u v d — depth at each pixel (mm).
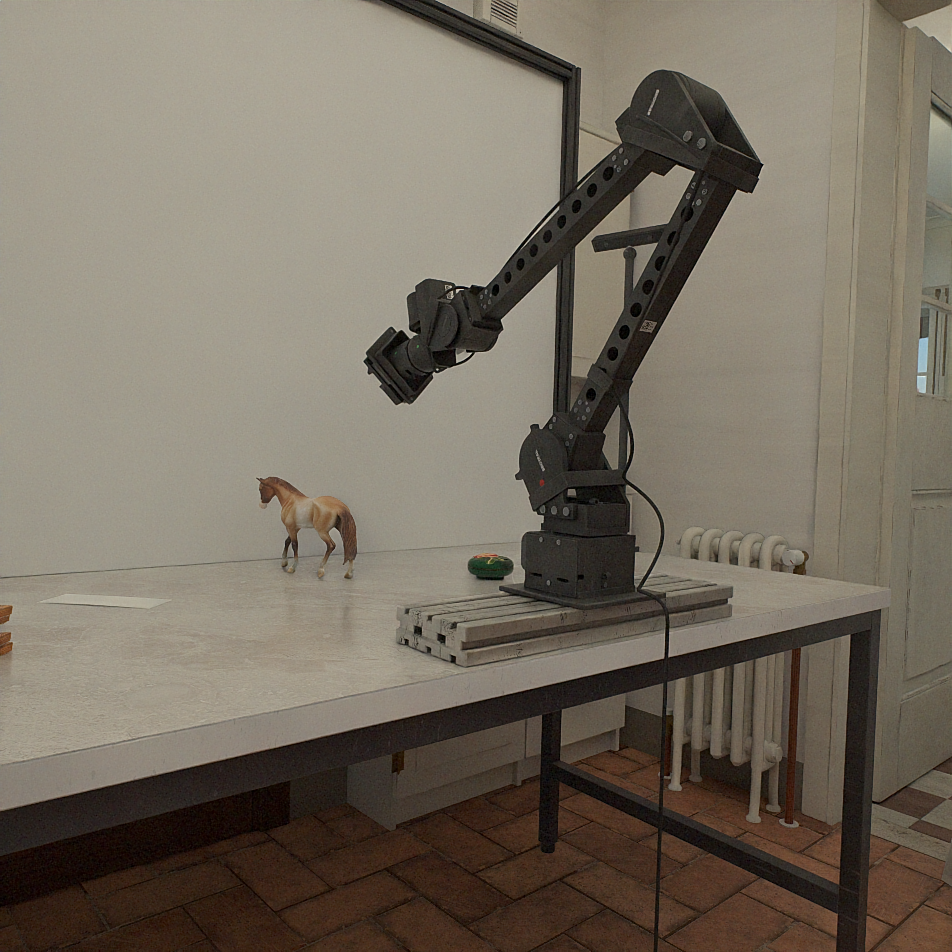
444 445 1669
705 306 2341
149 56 1264
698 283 2359
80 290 1218
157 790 576
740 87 2253
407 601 1076
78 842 1670
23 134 1160
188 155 1310
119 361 1258
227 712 614
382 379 1227
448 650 775
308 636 864
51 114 1182
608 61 2611
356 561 1436
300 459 1463
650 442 2492
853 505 2038
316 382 1476
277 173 1409
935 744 2430
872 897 1717
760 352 2210
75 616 930
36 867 1620
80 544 1235
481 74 1684
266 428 1418
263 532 1424
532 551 927
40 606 980
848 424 2009
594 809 2104
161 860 1789
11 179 1153
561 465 907
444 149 1633
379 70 1528
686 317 2391
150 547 1301
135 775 556
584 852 1879
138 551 1290
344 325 1507
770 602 1143
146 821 1761
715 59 2313
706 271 2338
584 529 890
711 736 2153
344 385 1513
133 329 1269
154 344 1290
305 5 1427
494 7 2249
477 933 1552
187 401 1328
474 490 1726
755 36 2218
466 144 1668
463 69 1654
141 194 1267
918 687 2360
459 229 1667
